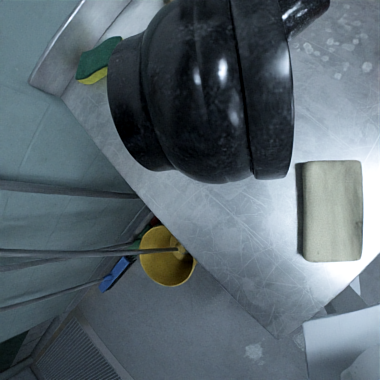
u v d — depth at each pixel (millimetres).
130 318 1341
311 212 186
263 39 78
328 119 201
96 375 1478
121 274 1351
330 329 316
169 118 107
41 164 479
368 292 818
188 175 149
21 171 439
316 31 206
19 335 1300
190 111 100
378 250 173
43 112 391
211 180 145
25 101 340
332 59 199
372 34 178
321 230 181
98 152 623
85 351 1529
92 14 299
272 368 959
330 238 177
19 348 1512
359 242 165
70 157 546
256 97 90
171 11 93
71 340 1607
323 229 181
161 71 97
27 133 391
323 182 183
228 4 89
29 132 394
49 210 616
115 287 1401
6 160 386
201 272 1168
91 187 716
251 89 89
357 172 170
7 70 272
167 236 1206
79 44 327
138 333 1311
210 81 92
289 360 930
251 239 226
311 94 209
